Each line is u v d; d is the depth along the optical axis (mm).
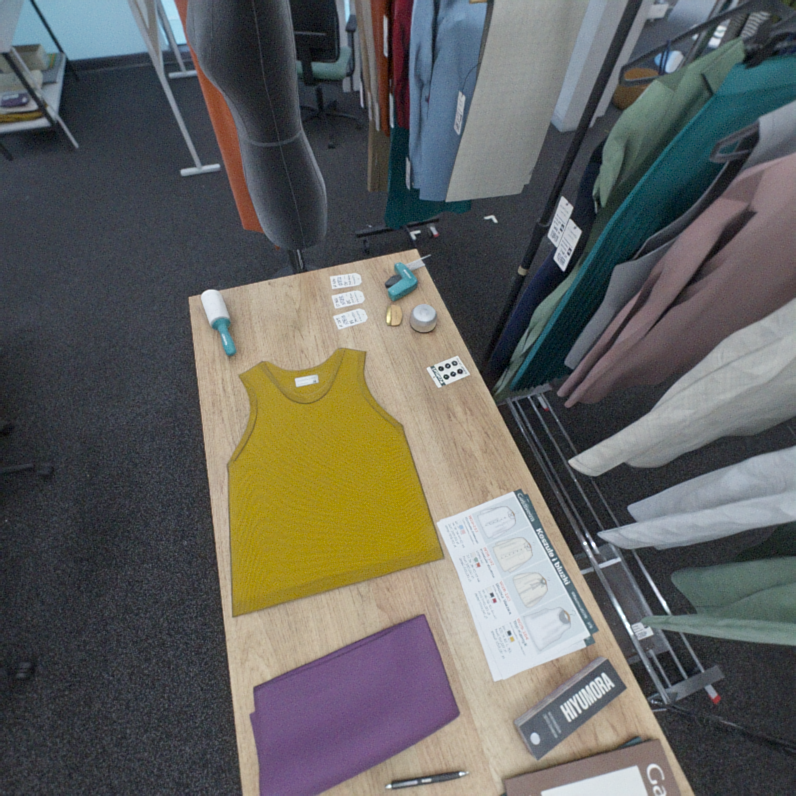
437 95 1185
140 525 1672
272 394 970
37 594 1538
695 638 1527
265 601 750
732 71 509
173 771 1302
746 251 601
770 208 507
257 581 769
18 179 2766
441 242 2573
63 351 2085
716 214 520
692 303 660
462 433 939
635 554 1545
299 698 679
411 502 853
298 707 672
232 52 845
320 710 670
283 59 892
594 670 689
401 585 777
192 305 1105
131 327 2173
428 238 2588
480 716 681
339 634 734
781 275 688
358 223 2641
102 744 1329
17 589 1544
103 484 1752
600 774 638
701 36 671
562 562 806
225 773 1303
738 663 1492
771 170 470
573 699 668
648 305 654
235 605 748
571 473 1699
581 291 822
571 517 1526
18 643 1459
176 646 1469
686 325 783
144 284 2327
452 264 2478
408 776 641
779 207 513
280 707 671
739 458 1896
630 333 711
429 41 1057
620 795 626
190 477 1778
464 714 682
